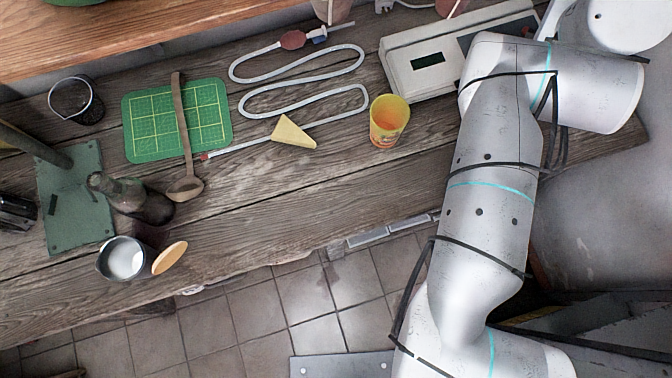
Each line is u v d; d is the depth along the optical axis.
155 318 1.729
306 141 0.955
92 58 0.575
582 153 0.987
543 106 0.567
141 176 0.980
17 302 0.912
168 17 0.573
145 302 0.922
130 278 0.811
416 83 0.953
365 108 1.017
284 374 1.677
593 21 0.529
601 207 1.241
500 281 0.470
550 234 1.556
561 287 1.596
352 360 1.676
